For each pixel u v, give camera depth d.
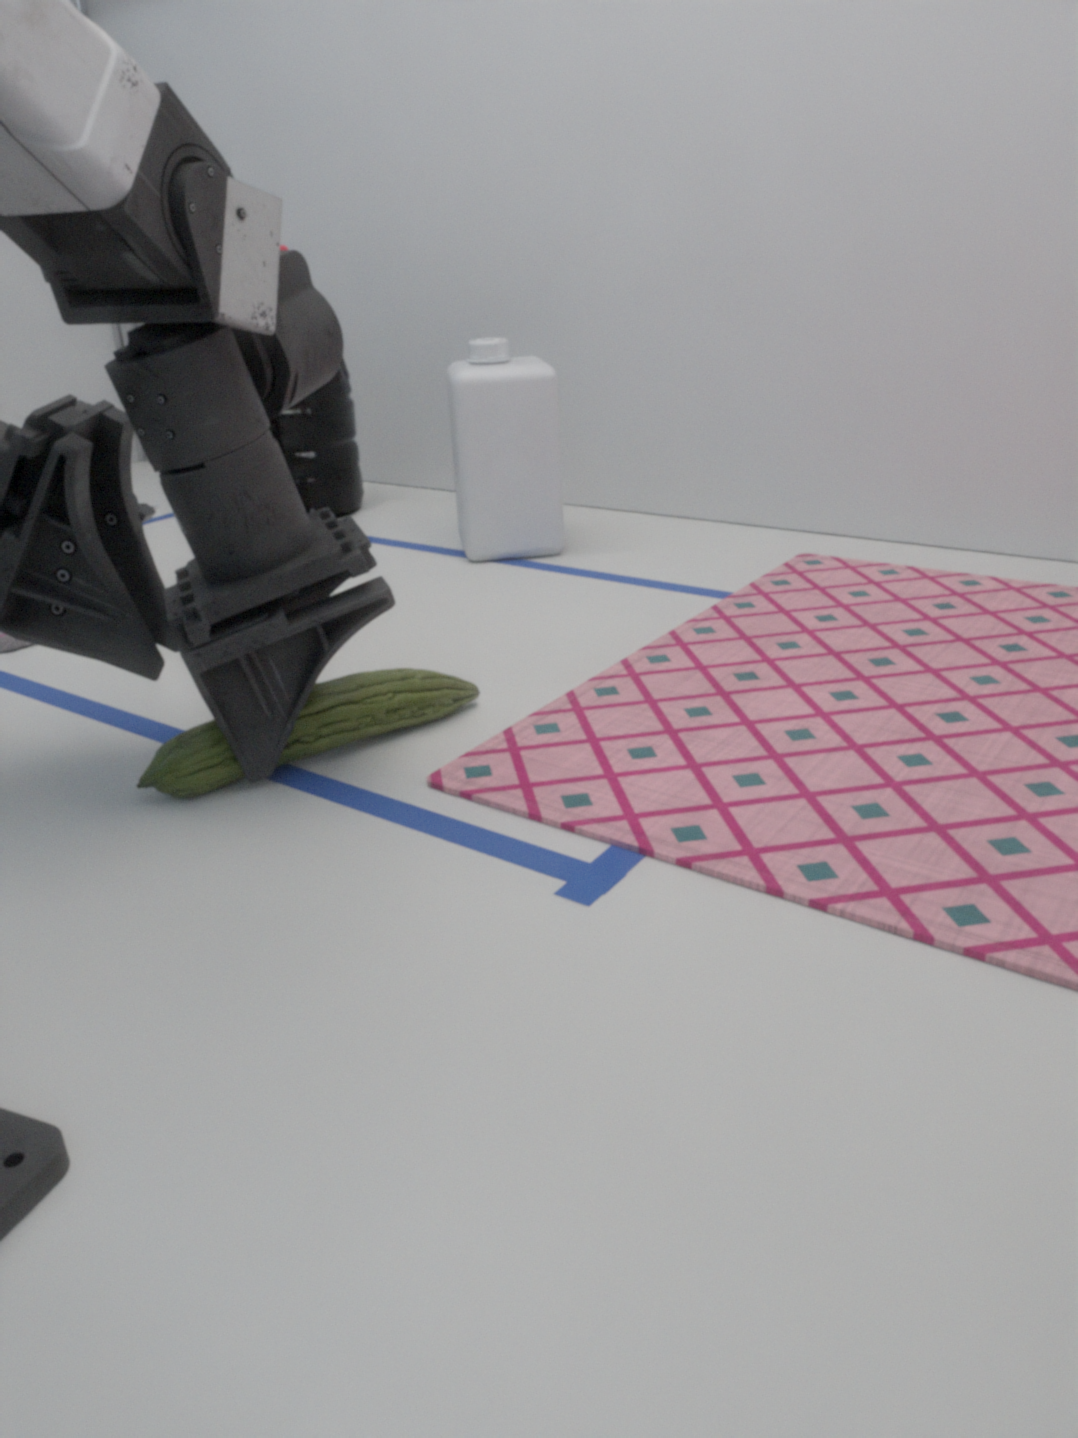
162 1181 0.325
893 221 0.830
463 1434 0.252
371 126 1.078
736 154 0.881
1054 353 0.798
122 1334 0.280
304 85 1.108
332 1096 0.354
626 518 1.038
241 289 0.451
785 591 0.799
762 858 0.466
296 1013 0.393
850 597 0.779
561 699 0.635
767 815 0.500
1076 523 0.831
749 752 0.560
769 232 0.888
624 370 1.010
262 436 0.492
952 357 0.840
